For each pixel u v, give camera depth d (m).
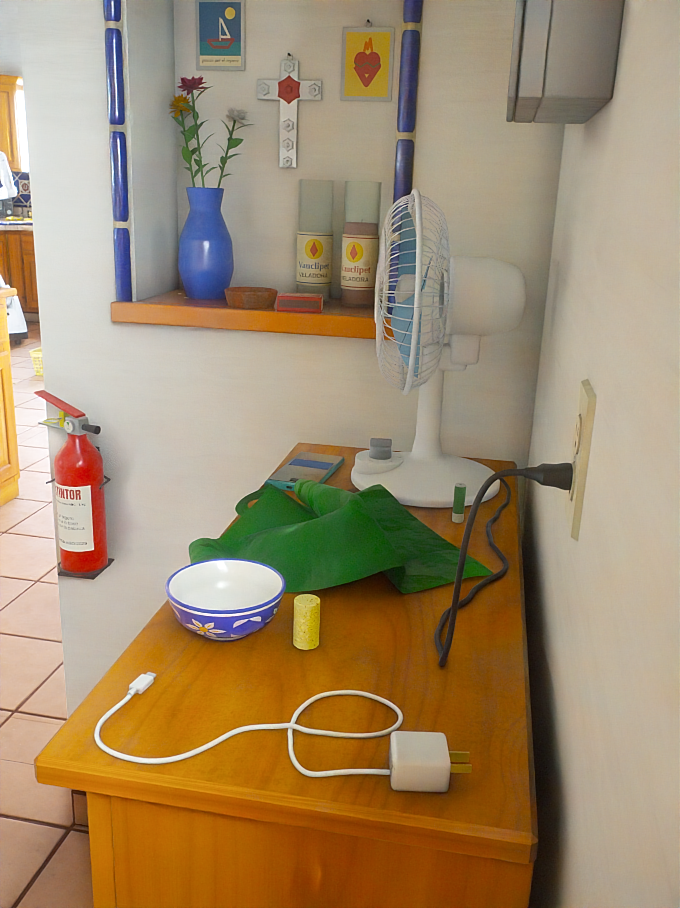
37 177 1.382
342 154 1.475
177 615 0.742
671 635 0.327
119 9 1.274
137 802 0.604
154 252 1.469
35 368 5.783
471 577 0.904
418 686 0.700
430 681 0.708
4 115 7.653
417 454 1.167
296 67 1.442
